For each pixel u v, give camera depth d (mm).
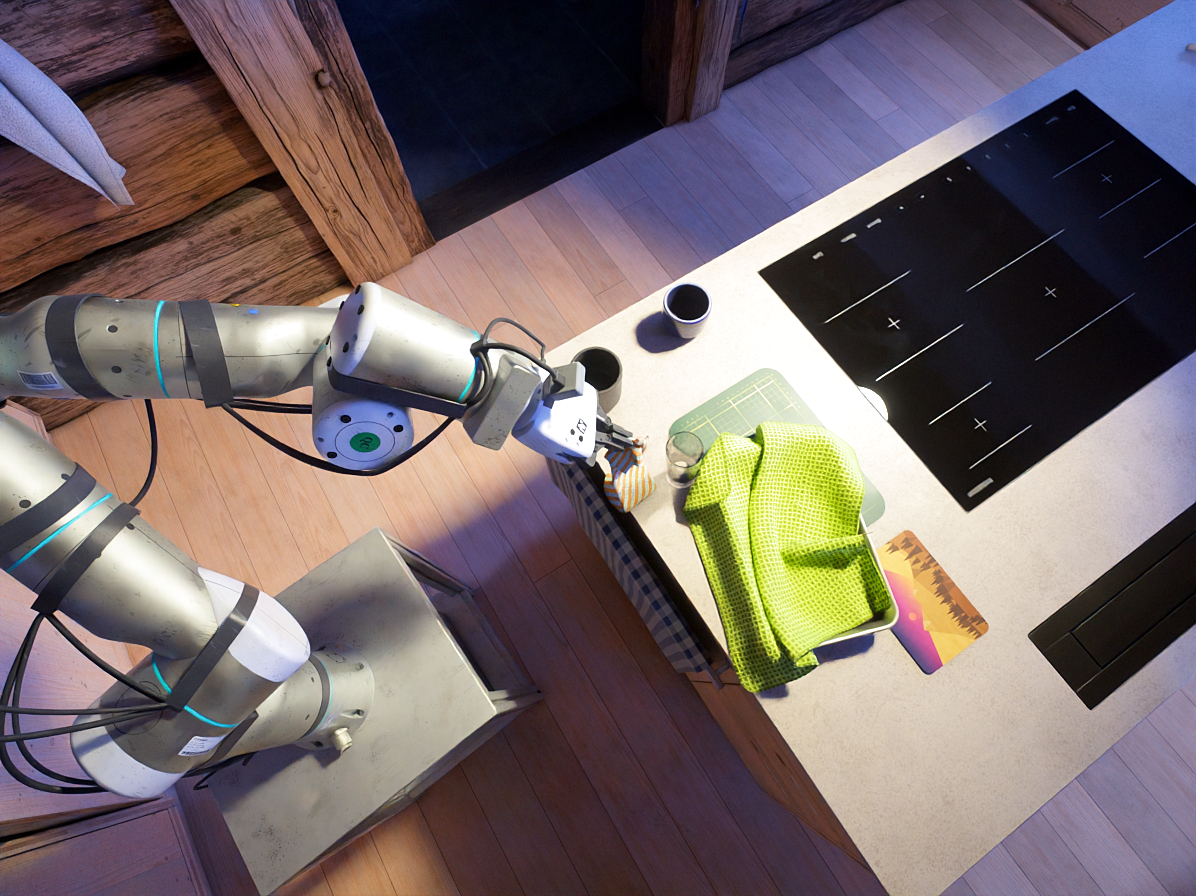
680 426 992
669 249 2219
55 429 1994
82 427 1996
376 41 2598
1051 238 1116
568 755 1654
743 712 1117
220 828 1601
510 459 1947
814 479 940
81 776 1270
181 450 1966
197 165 1580
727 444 941
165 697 602
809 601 890
